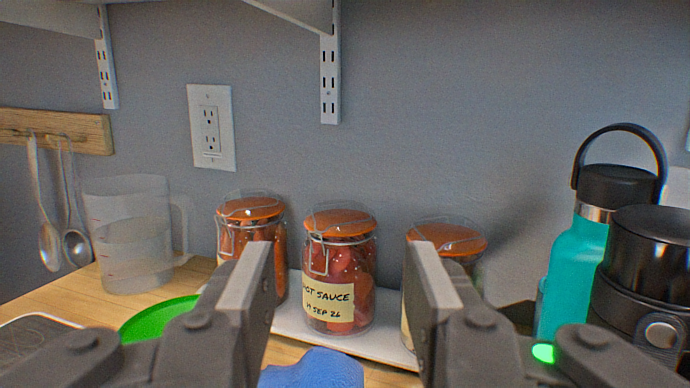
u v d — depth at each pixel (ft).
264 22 1.946
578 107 1.570
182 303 1.673
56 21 2.047
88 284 2.149
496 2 1.579
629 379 0.226
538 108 1.621
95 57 2.382
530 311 1.840
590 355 0.245
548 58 1.565
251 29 1.979
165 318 1.617
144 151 2.428
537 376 0.253
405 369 1.593
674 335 0.728
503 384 0.200
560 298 1.075
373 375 1.562
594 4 1.468
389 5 1.724
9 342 1.591
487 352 0.248
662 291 0.745
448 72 1.708
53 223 2.924
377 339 1.745
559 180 1.660
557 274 1.080
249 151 2.161
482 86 1.675
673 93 1.450
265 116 2.073
